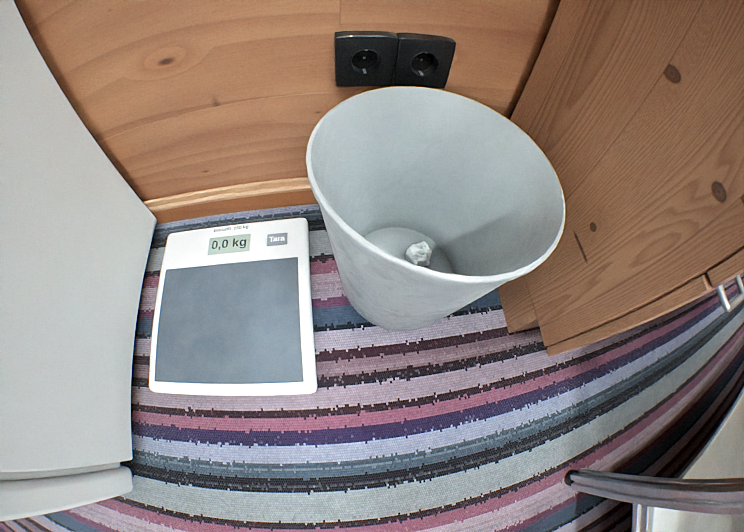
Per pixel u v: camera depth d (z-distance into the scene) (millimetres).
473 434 426
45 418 197
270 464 401
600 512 316
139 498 340
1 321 163
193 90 342
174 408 430
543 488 366
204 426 422
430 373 475
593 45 194
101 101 299
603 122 226
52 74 214
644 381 439
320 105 411
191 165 479
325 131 309
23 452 141
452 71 362
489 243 427
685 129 122
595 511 320
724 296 146
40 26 139
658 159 165
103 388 331
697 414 367
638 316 214
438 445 420
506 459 401
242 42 292
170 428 413
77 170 303
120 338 403
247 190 562
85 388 290
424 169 460
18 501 99
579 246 310
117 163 423
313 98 398
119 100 312
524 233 329
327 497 379
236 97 372
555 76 279
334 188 394
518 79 364
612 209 244
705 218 122
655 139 161
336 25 290
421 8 269
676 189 150
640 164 190
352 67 337
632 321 223
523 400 448
